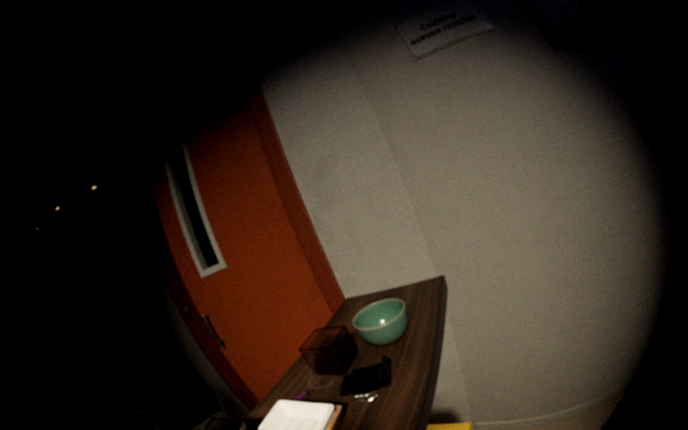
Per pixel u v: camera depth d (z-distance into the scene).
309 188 0.795
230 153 0.869
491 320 0.653
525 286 0.565
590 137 0.346
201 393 1.497
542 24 0.284
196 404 1.396
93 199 1.281
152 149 0.858
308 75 0.699
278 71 0.729
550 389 0.547
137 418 0.949
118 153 1.311
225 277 0.926
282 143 0.790
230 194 0.887
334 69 0.667
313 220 0.819
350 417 0.304
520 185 0.510
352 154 0.720
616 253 0.356
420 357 0.402
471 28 0.421
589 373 0.423
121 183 1.364
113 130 1.118
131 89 0.924
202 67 0.849
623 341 0.313
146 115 1.132
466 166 0.578
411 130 0.627
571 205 0.435
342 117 0.701
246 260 0.917
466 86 0.503
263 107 0.767
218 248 0.906
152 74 0.977
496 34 0.394
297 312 0.941
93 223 1.374
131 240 1.663
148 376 1.145
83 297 1.052
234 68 0.823
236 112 0.849
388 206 0.722
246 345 0.964
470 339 0.713
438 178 0.630
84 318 0.969
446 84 0.529
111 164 1.246
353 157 0.721
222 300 0.939
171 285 1.407
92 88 0.506
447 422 0.865
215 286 0.931
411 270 0.744
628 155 0.267
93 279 1.206
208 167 0.874
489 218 0.583
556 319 0.517
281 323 0.947
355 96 0.671
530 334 0.580
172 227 0.902
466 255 0.649
